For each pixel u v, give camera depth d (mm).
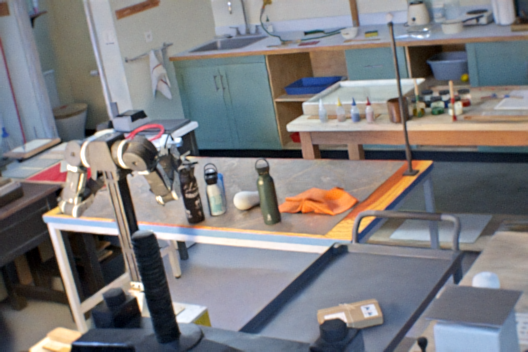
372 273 2572
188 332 1661
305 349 1700
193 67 6689
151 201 3887
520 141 3647
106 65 6385
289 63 6575
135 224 3208
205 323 3333
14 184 4127
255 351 1728
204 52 6617
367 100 3992
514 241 2454
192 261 5017
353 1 6387
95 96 8359
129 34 6345
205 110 6789
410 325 2214
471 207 5010
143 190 4068
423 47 5895
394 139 3989
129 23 6341
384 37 5834
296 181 3782
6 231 4041
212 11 7215
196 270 4880
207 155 7031
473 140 3769
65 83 8442
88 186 3283
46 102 6986
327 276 2611
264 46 6364
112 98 6474
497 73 5363
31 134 7161
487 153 5668
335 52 6700
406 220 4486
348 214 3301
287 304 2481
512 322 1796
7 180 4133
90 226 3821
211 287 4624
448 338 1783
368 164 3822
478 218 4330
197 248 5196
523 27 5218
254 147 6644
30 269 4872
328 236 3131
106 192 4147
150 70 6494
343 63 6697
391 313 2313
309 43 6083
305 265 4675
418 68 5824
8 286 4728
